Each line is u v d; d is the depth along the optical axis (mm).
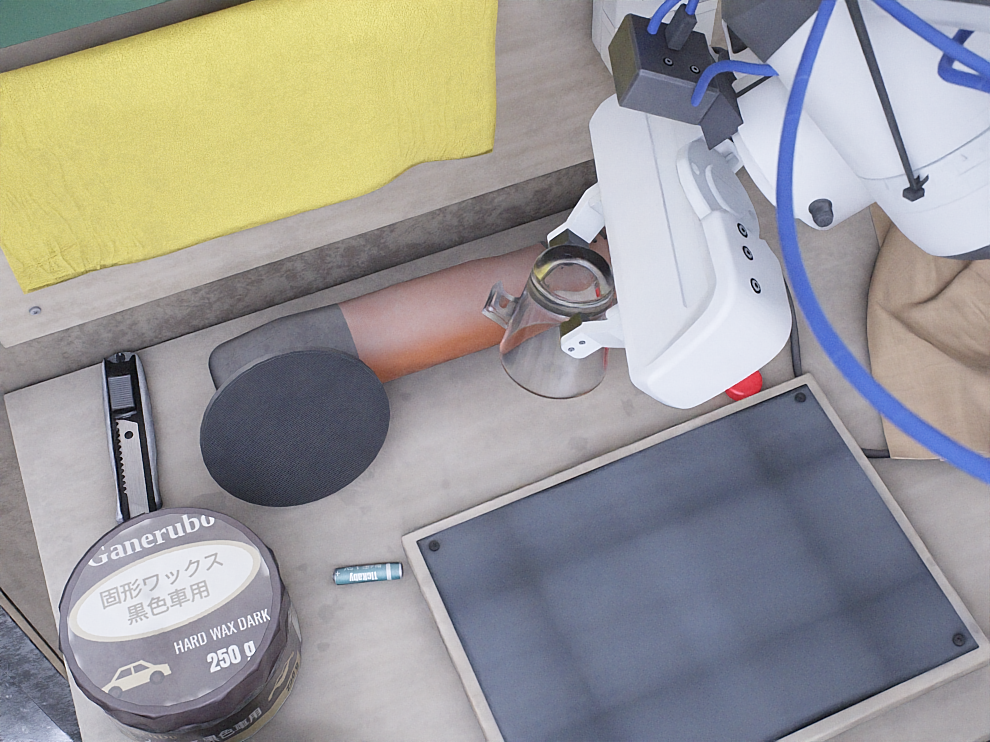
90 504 907
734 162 724
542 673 810
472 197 961
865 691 799
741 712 795
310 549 885
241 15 678
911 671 805
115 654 763
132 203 732
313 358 837
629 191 722
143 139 700
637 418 932
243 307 986
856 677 804
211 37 675
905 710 819
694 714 795
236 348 893
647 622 826
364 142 764
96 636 769
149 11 727
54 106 665
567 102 916
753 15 512
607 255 939
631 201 718
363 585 871
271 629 769
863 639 817
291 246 929
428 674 838
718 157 715
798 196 642
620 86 618
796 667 808
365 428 882
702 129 643
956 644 812
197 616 774
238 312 988
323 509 901
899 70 503
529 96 897
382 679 837
